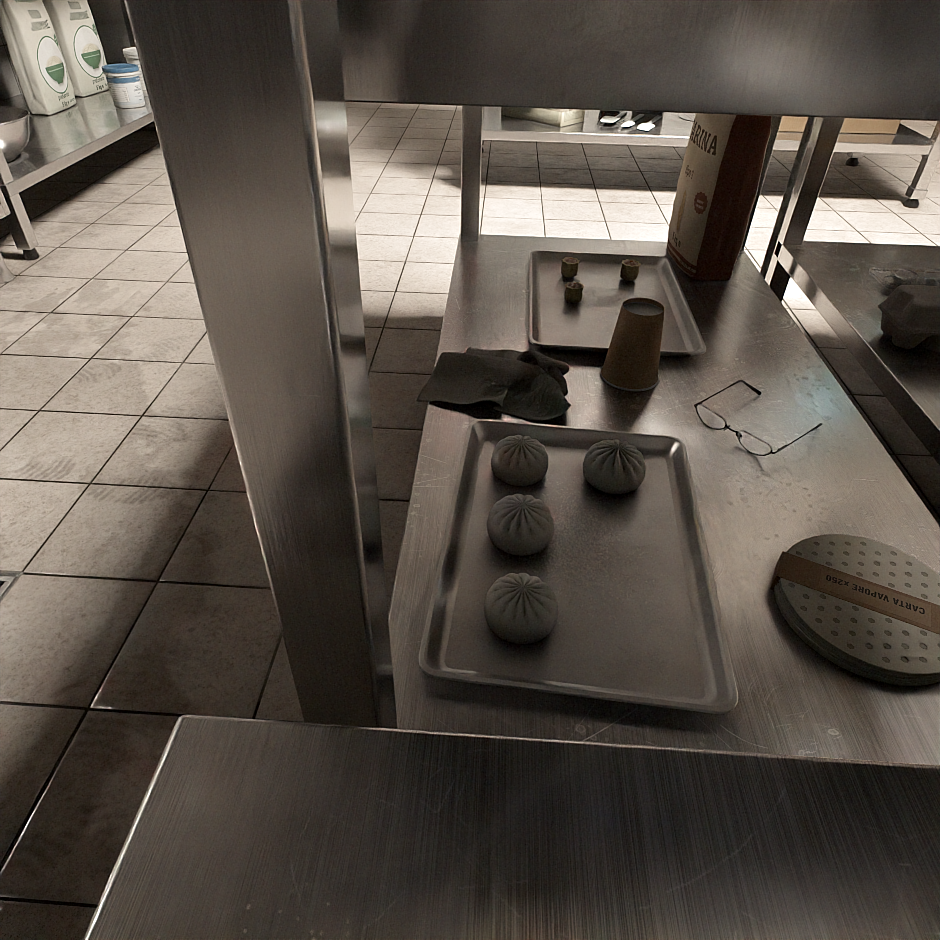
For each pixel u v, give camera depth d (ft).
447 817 0.658
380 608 1.004
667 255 4.605
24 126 5.947
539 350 3.535
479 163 4.425
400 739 0.720
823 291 4.026
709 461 2.818
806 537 2.473
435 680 1.976
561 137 7.366
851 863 0.632
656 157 9.105
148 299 5.424
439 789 0.679
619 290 4.135
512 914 0.594
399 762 0.700
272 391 0.681
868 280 4.167
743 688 1.973
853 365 4.787
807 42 0.691
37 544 3.280
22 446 3.884
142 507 3.499
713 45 0.698
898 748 1.836
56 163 6.168
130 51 8.108
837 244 4.643
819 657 2.063
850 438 2.965
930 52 0.690
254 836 0.641
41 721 2.557
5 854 2.196
